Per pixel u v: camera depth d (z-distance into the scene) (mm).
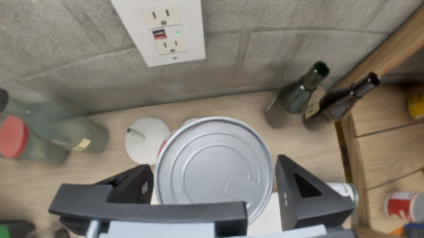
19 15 153
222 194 121
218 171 121
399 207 360
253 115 469
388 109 488
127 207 71
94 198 75
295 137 453
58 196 76
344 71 421
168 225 67
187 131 118
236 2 213
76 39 224
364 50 330
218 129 123
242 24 252
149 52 229
